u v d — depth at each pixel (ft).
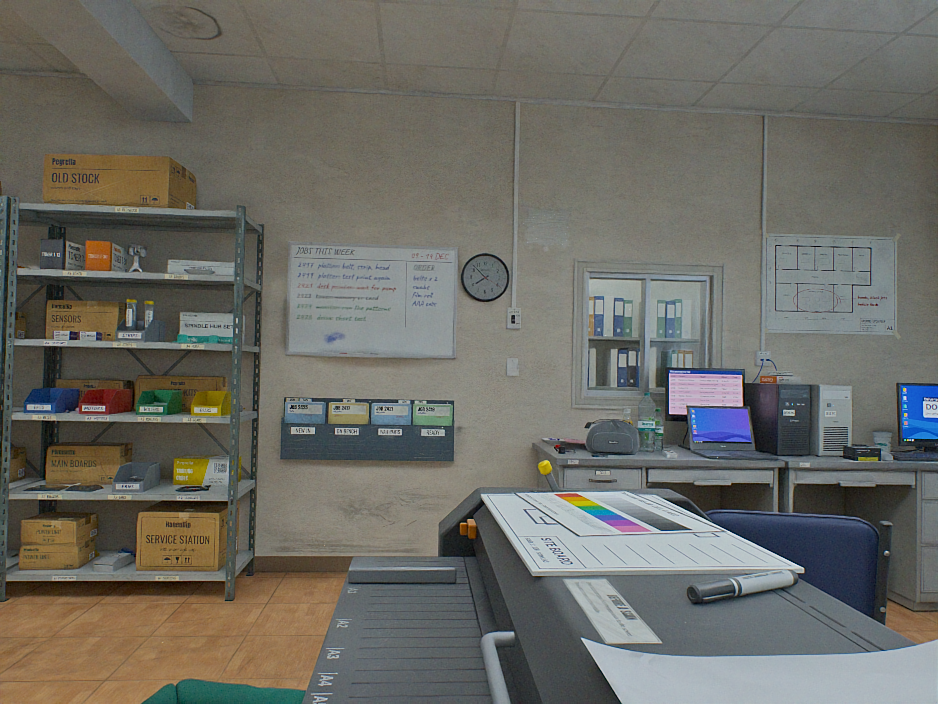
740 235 13.112
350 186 12.556
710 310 13.107
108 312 11.349
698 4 9.449
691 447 11.449
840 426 11.277
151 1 9.691
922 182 13.418
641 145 12.995
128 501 12.150
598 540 2.687
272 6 9.753
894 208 13.364
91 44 9.381
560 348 12.801
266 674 8.241
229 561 10.767
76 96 12.210
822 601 2.066
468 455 12.631
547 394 12.766
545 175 12.841
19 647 8.855
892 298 13.311
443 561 3.598
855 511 12.408
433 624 2.712
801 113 13.177
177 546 10.870
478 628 2.683
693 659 1.617
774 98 12.589
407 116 12.661
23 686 7.802
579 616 1.893
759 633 1.798
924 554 10.881
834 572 4.688
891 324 13.302
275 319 12.407
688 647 1.695
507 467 12.683
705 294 13.146
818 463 10.688
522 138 12.820
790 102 12.757
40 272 10.640
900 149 13.396
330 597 11.036
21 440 12.029
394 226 12.605
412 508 12.534
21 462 11.688
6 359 10.566
